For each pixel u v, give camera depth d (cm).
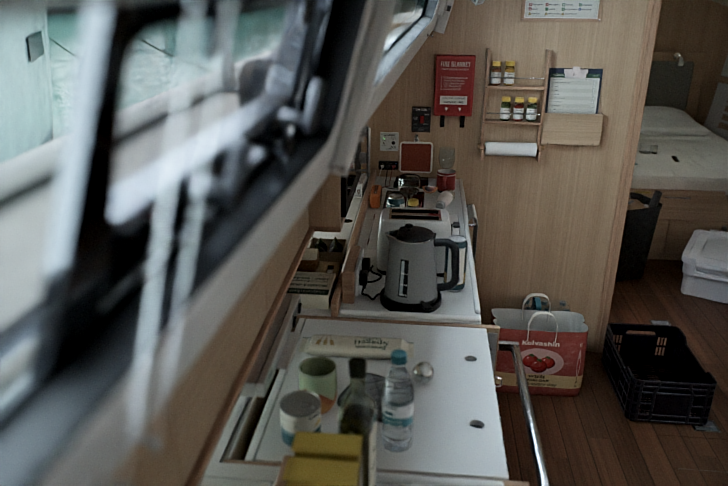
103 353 36.8
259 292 134.5
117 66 30.8
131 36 33.5
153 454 83.1
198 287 45.5
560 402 297.7
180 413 92.0
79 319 35.4
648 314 374.7
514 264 324.2
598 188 305.5
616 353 303.7
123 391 35.7
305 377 139.4
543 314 307.6
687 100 595.3
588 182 304.9
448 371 160.0
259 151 58.1
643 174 426.1
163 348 40.0
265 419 142.5
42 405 32.4
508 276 327.0
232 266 50.9
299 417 130.5
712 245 406.6
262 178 64.7
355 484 100.9
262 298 137.2
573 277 323.6
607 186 304.7
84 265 34.0
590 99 289.4
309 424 131.9
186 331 43.8
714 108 605.9
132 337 38.8
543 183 307.3
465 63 285.9
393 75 150.5
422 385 154.5
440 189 287.7
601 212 309.7
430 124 302.2
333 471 103.5
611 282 321.3
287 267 161.6
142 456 79.7
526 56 286.7
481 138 298.3
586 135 292.0
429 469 128.5
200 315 46.1
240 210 57.3
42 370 33.4
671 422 282.3
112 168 33.6
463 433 138.5
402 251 181.9
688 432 278.6
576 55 284.4
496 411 145.5
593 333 334.1
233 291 57.3
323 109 81.9
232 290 56.8
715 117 604.3
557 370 296.6
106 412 34.1
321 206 189.2
